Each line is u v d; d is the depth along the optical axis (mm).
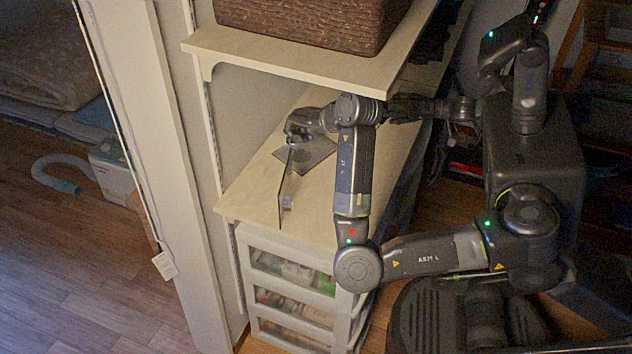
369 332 1807
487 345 1391
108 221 2208
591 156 2153
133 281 1970
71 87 2589
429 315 1585
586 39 1587
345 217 893
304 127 1069
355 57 866
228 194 1255
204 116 1079
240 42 905
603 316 1201
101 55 913
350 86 807
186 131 1032
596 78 2011
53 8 3360
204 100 1045
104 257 2058
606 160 2090
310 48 890
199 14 958
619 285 1251
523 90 919
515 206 880
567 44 2109
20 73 2592
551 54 2234
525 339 1526
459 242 868
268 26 908
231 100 1181
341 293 1346
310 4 838
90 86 2675
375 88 791
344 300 1363
